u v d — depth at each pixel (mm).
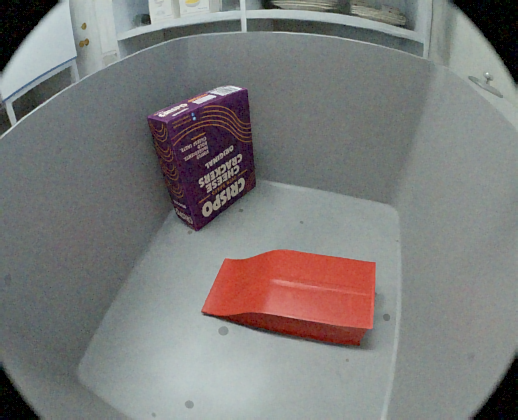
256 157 535
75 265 296
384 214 490
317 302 305
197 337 341
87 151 290
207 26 1082
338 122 431
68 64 1209
